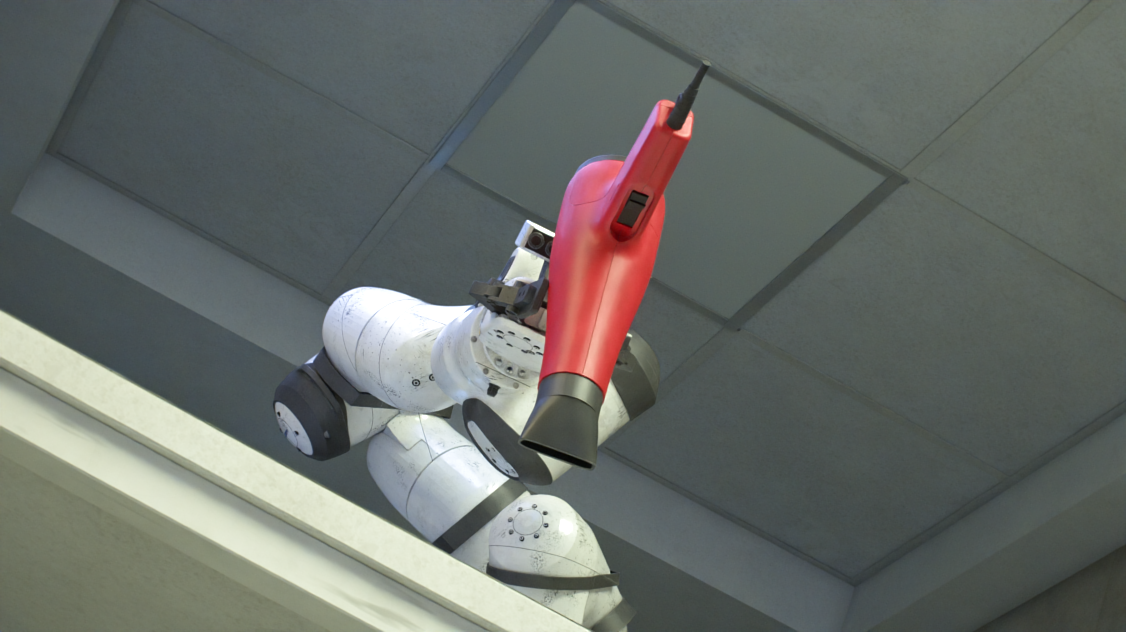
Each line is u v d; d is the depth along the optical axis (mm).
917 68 3788
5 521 1981
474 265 4623
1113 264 4008
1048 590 4571
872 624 4916
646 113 4092
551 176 4318
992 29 3663
